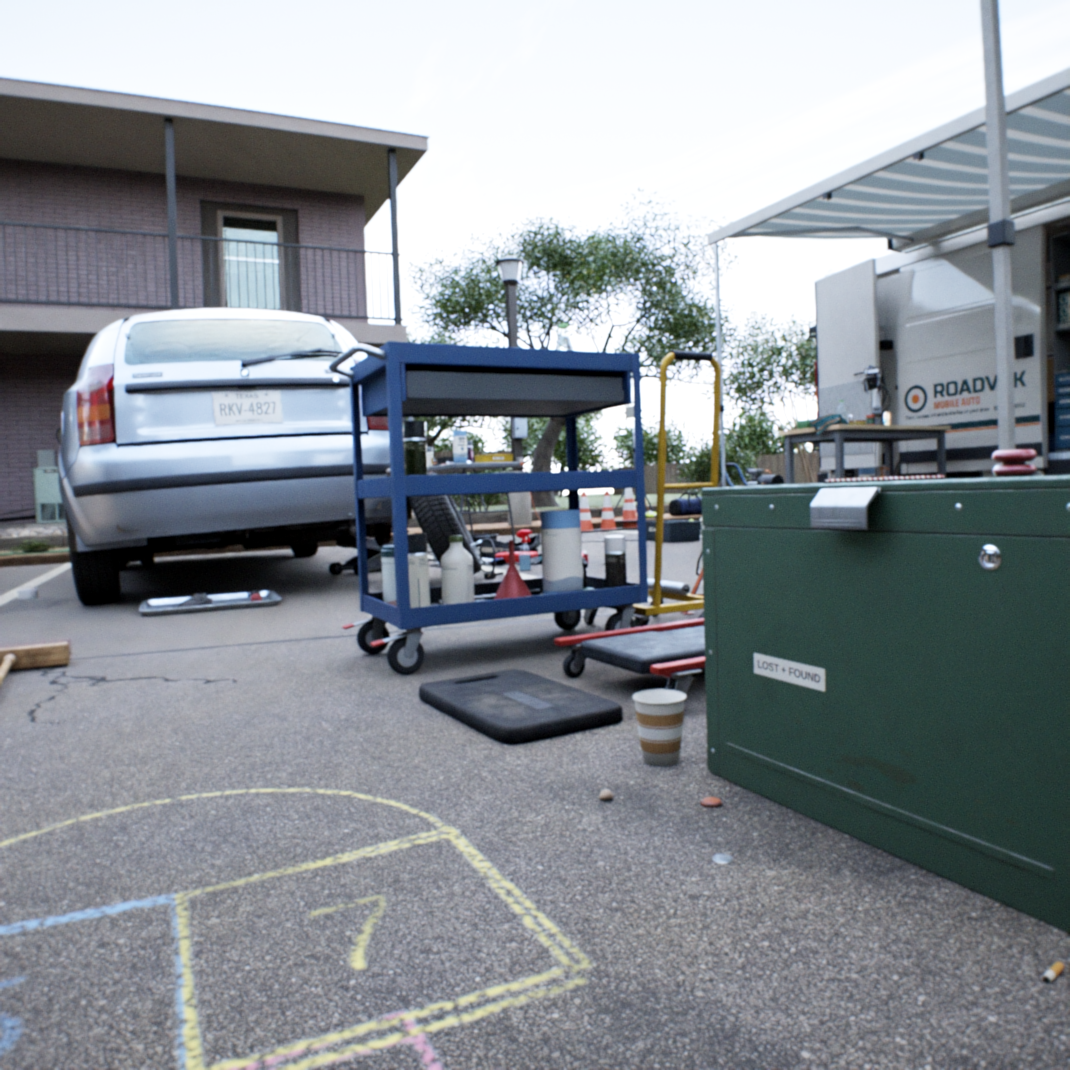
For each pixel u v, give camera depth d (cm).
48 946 83.4
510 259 933.9
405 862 102.3
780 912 86.4
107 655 254.4
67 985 76.3
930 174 483.2
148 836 112.3
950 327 643.4
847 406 723.8
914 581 93.6
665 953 79.6
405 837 110.1
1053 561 78.6
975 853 87.8
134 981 77.0
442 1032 68.7
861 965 75.7
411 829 112.7
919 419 673.5
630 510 934.3
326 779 134.3
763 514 116.2
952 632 89.3
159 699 193.7
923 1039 64.6
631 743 147.8
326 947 82.8
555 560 232.0
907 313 681.2
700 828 109.3
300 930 86.3
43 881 98.7
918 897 87.7
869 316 690.4
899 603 95.7
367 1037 68.3
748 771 122.0
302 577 497.7
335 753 148.1
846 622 103.3
